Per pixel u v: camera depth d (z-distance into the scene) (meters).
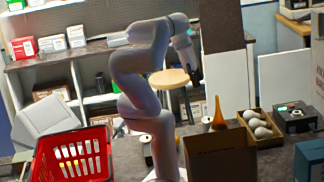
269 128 1.919
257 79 3.853
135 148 1.992
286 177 1.584
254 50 3.732
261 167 1.673
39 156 1.660
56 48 3.550
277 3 3.549
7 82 3.454
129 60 1.339
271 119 1.996
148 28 1.373
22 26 3.580
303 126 1.846
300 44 3.164
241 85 3.112
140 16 3.565
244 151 1.375
